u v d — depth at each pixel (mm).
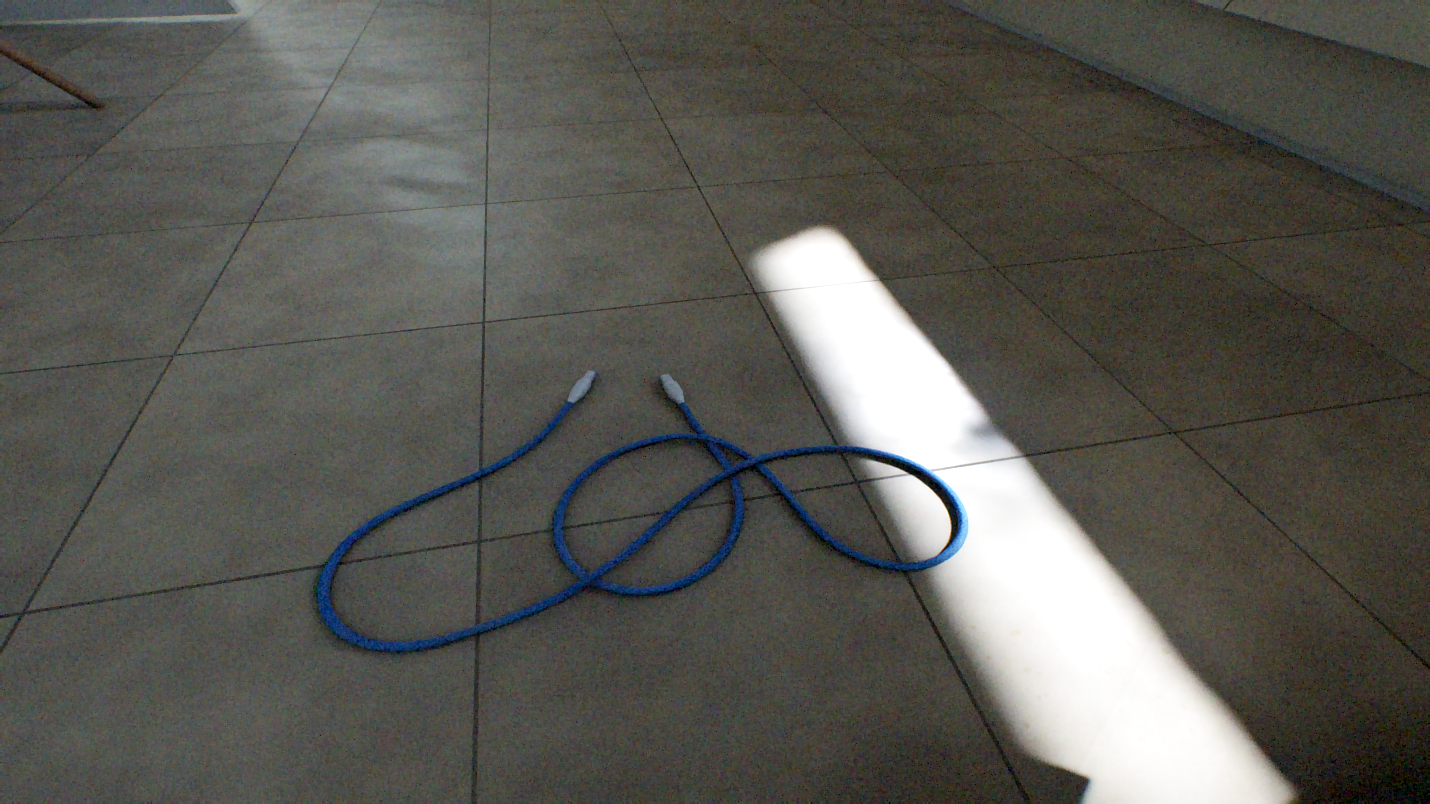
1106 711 276
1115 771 259
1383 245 579
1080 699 280
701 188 654
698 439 381
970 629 303
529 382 431
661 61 981
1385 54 600
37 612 306
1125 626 305
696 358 451
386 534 340
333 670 287
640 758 261
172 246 559
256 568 324
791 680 285
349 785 253
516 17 1179
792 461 381
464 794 251
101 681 282
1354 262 556
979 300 508
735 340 467
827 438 395
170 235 574
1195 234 591
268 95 852
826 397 423
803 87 895
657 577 323
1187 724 273
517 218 603
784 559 331
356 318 483
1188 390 431
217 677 284
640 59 988
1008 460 383
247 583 318
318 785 253
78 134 746
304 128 766
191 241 566
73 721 270
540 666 289
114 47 1012
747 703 277
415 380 432
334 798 250
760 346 462
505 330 474
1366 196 653
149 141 733
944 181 671
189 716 272
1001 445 392
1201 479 373
